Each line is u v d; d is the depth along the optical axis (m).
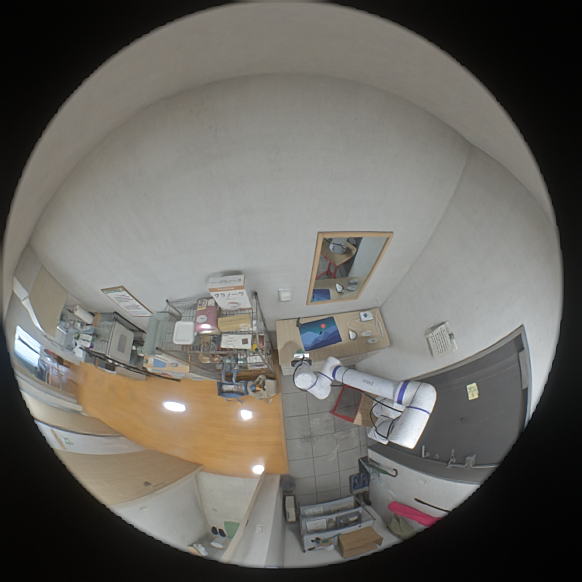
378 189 0.540
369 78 0.165
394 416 0.739
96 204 0.391
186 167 0.422
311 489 1.026
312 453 1.361
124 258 0.677
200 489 0.929
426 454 0.537
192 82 0.171
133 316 1.211
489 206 0.289
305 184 0.531
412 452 0.716
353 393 1.771
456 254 0.565
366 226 0.693
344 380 0.774
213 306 0.867
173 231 0.620
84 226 0.437
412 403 0.418
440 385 0.716
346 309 1.385
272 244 0.750
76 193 0.292
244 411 1.704
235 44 0.059
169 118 0.270
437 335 0.692
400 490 0.446
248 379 1.944
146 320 1.303
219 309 0.926
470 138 0.183
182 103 0.244
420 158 0.398
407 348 1.010
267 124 0.355
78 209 0.354
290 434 1.529
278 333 1.331
